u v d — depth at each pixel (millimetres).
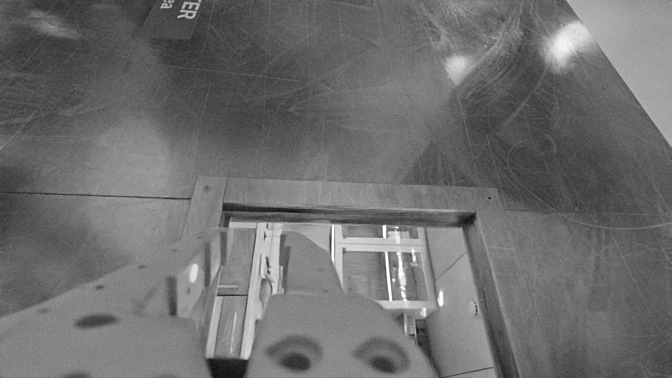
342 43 295
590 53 327
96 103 229
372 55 290
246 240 2158
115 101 232
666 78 365
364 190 209
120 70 249
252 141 225
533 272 193
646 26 425
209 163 212
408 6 340
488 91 279
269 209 209
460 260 2051
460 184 223
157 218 188
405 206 206
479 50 310
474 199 215
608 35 403
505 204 218
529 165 239
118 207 189
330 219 222
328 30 303
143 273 73
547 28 344
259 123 234
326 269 84
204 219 188
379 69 280
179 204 194
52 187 192
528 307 179
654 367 171
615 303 188
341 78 269
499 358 184
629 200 230
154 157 210
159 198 195
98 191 193
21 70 238
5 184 190
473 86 281
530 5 367
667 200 234
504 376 179
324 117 244
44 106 223
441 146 240
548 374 162
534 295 186
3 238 173
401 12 332
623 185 237
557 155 247
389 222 226
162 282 71
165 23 284
